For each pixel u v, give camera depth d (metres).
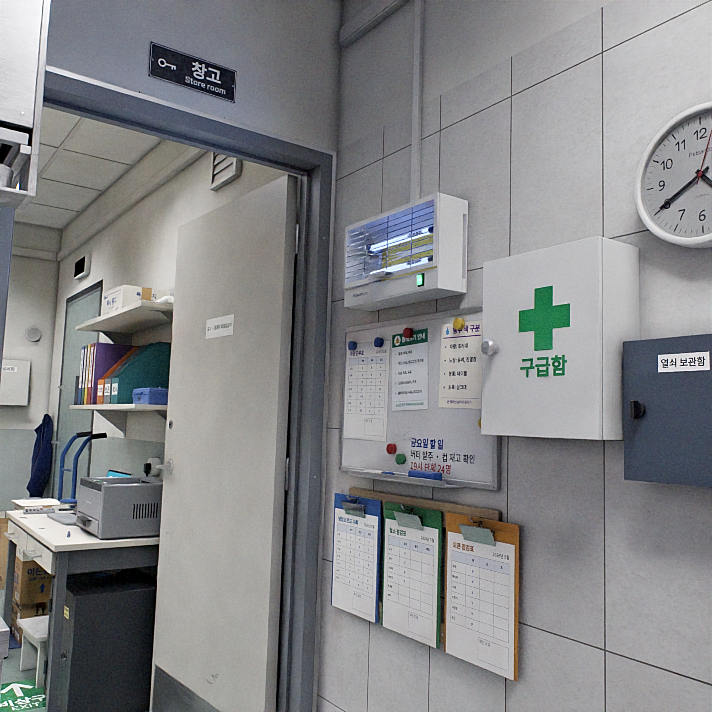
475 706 1.585
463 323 1.700
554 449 1.466
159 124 1.962
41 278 5.507
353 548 1.985
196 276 2.800
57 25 1.792
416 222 1.884
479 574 1.582
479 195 1.716
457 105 1.812
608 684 1.318
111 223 4.436
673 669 1.218
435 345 1.786
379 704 1.863
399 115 2.015
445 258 1.690
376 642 1.896
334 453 2.141
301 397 2.204
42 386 5.460
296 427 2.190
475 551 1.599
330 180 2.247
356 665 1.960
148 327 3.608
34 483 5.096
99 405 3.294
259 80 2.126
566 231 1.489
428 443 1.775
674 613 1.225
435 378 1.775
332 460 2.147
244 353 2.434
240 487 2.373
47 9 1.183
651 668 1.251
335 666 2.042
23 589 3.681
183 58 1.984
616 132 1.408
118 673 2.846
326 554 2.130
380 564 1.910
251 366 2.387
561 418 1.304
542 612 1.456
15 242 5.416
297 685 2.080
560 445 1.455
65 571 2.686
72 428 4.803
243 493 2.354
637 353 1.249
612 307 1.281
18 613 3.744
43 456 5.160
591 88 1.468
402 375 1.883
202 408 2.653
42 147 3.909
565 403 1.299
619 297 1.296
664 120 1.323
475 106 1.756
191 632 2.561
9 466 5.289
